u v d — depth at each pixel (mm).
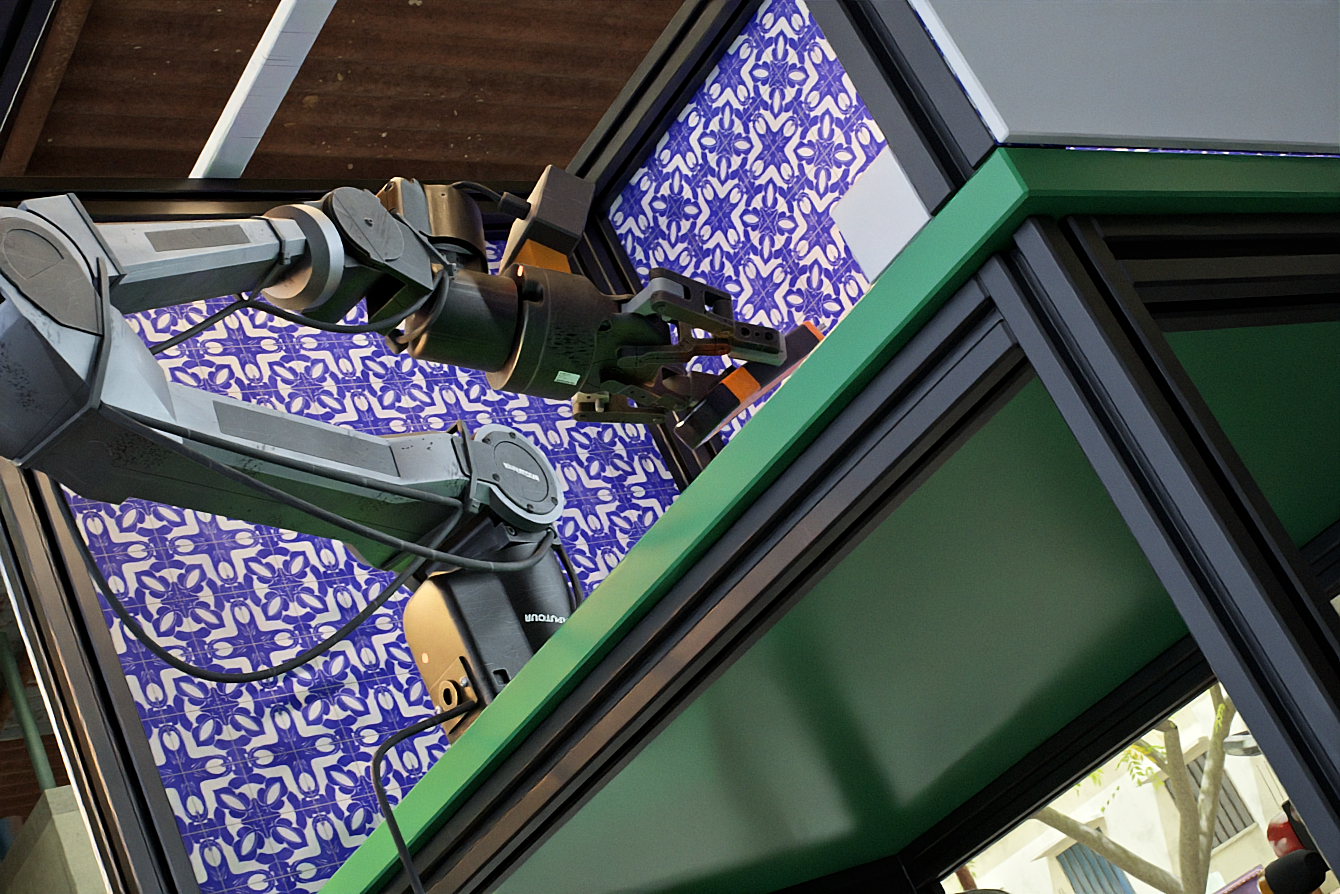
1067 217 705
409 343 1165
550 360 1157
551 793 930
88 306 871
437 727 1498
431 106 3381
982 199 694
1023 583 1090
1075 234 702
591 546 1687
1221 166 765
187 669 897
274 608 1483
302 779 1411
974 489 919
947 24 705
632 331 1175
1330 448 1128
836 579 944
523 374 1159
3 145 3057
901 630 1065
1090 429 679
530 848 987
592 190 1218
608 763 929
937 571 1002
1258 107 798
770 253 1725
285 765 1411
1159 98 757
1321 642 640
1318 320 820
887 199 731
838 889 1559
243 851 1355
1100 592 1179
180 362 1572
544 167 3664
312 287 1074
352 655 1495
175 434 880
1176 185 737
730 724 1076
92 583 1368
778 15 1696
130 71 3006
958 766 1423
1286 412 1031
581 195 1212
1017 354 708
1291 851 1821
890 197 730
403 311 1111
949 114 703
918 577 997
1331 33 881
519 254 1215
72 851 4203
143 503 1477
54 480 919
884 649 1082
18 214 876
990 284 707
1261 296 766
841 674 1087
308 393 1622
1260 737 637
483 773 963
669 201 1821
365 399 1651
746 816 1273
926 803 1486
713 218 1778
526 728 933
